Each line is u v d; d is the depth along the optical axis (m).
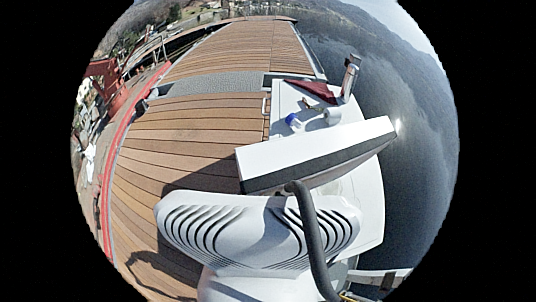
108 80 1.082
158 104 1.698
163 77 2.204
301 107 0.739
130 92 2.177
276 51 2.467
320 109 0.720
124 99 1.979
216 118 1.478
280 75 1.933
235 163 1.206
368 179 0.517
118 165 1.125
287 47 2.635
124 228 0.662
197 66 2.241
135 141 1.341
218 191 1.073
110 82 1.200
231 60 2.253
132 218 0.798
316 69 2.077
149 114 1.596
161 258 0.643
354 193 0.490
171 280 0.491
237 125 1.422
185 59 2.585
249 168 0.164
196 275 0.634
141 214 0.863
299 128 0.634
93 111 1.497
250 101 1.609
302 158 0.175
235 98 1.647
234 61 2.221
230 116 1.488
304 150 0.180
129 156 1.215
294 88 0.829
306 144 0.184
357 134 0.201
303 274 0.053
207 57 2.453
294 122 0.642
